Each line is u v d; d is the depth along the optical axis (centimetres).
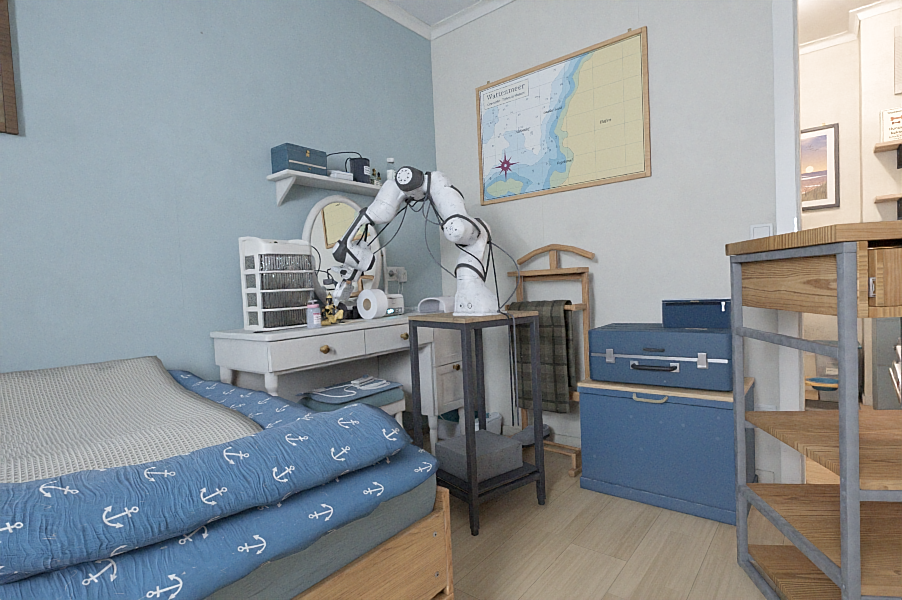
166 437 97.3
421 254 287.2
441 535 104.3
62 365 152.3
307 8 225.9
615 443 192.6
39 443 106.9
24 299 145.3
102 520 54.0
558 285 251.7
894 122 279.1
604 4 227.6
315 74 229.0
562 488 203.3
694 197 208.4
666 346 181.3
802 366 188.6
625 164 224.9
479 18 272.3
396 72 272.2
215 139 191.2
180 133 180.9
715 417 169.1
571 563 149.3
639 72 218.3
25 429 116.3
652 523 171.1
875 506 125.9
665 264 217.6
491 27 267.7
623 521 173.5
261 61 207.2
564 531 168.5
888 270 91.1
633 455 188.3
